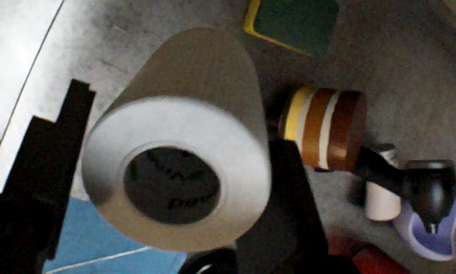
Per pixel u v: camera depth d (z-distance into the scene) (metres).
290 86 0.419
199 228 0.079
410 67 0.492
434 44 0.512
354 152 0.351
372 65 0.462
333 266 0.071
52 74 0.336
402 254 0.519
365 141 0.464
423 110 0.508
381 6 0.465
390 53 0.474
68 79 0.341
